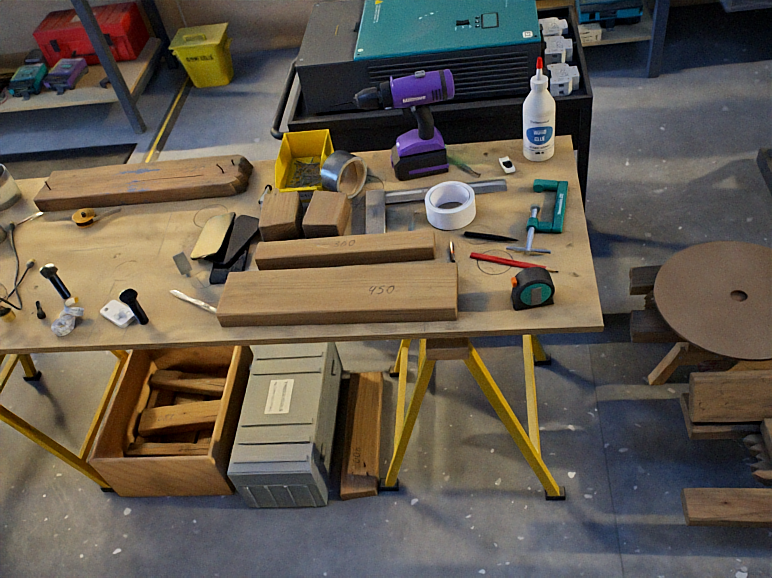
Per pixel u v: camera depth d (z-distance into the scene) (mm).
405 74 1652
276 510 1902
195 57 3387
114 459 1849
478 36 1614
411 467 1930
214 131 3240
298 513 1886
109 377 2314
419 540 1787
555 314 1247
